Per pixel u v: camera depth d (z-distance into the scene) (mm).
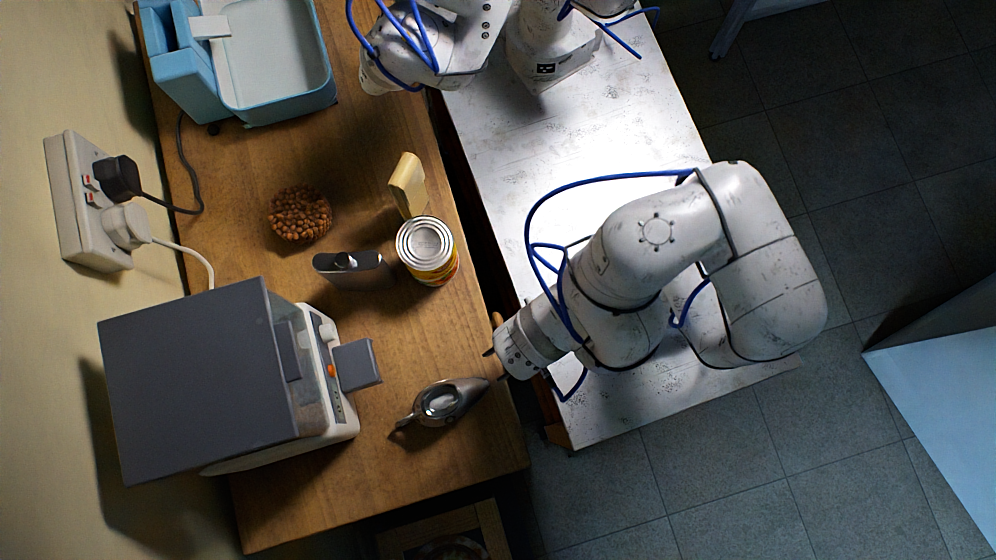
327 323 890
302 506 903
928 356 1456
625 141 1093
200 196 990
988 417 1376
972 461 1502
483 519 1410
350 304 963
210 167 1008
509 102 1108
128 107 986
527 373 821
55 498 596
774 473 1642
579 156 1087
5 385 576
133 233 755
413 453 918
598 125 1099
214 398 645
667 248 550
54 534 582
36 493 575
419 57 732
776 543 1608
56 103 791
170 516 776
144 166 981
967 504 1606
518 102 1108
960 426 1477
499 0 708
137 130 994
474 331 954
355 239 984
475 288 968
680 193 564
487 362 945
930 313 1697
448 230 883
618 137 1095
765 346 570
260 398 645
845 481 1638
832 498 1630
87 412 678
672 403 1002
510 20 1057
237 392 646
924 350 1458
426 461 916
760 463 1648
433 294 966
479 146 1091
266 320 661
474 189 1567
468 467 914
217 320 661
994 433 1385
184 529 798
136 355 654
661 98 1109
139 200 933
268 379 648
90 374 702
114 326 660
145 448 635
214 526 874
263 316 662
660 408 1001
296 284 969
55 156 734
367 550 1531
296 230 945
